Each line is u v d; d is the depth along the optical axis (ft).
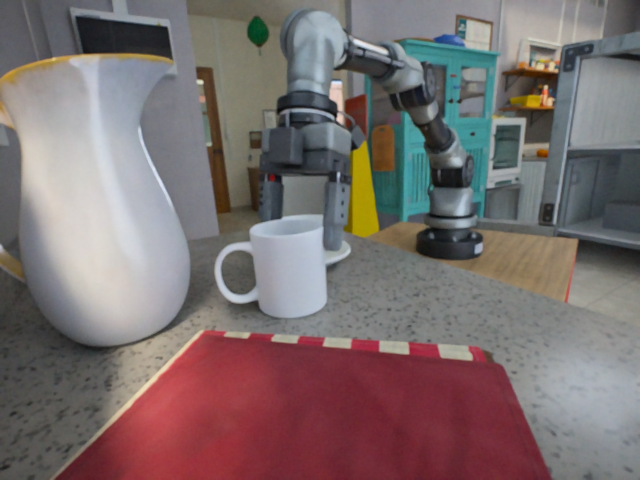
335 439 0.664
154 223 0.999
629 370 0.823
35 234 0.881
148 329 1.053
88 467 0.634
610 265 8.551
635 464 0.591
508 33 9.988
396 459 0.614
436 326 1.067
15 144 2.179
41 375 0.934
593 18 12.137
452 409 0.721
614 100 9.653
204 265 1.780
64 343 1.092
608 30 12.842
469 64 7.535
